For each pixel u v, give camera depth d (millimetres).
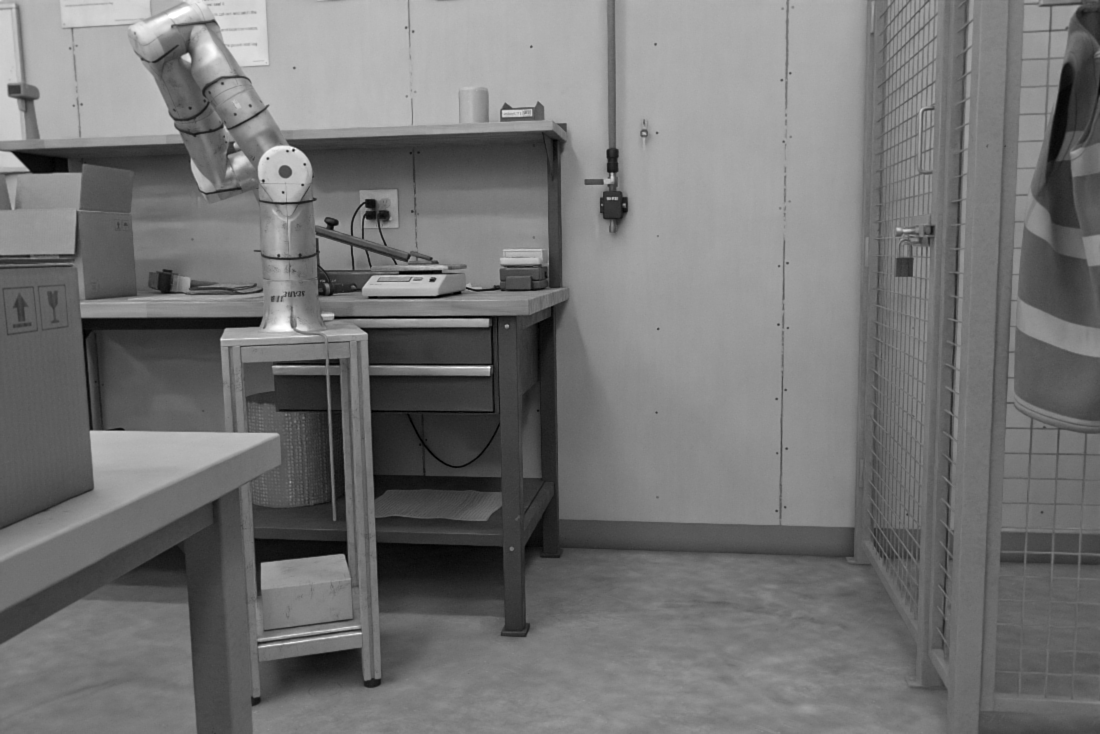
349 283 2713
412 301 2369
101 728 2021
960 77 1912
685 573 2927
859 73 2874
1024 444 2936
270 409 2764
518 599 2462
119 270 2811
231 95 2116
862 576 2875
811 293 2976
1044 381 1675
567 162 3040
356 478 2122
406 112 3099
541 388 3038
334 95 3128
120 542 830
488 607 2673
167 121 3227
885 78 2680
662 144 2988
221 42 2139
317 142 2919
